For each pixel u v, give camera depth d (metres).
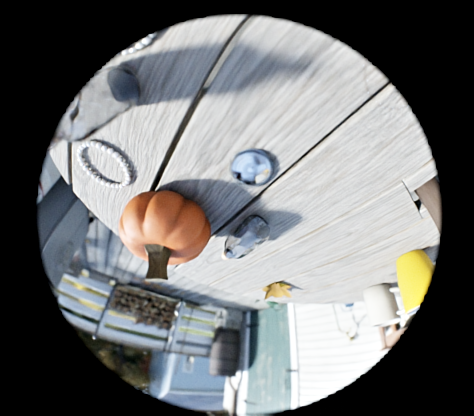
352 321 2.065
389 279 0.387
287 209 0.229
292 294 0.487
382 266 0.342
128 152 0.179
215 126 0.155
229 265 0.369
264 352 2.895
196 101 0.577
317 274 0.375
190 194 0.221
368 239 0.267
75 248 1.247
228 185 0.206
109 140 0.169
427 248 0.280
